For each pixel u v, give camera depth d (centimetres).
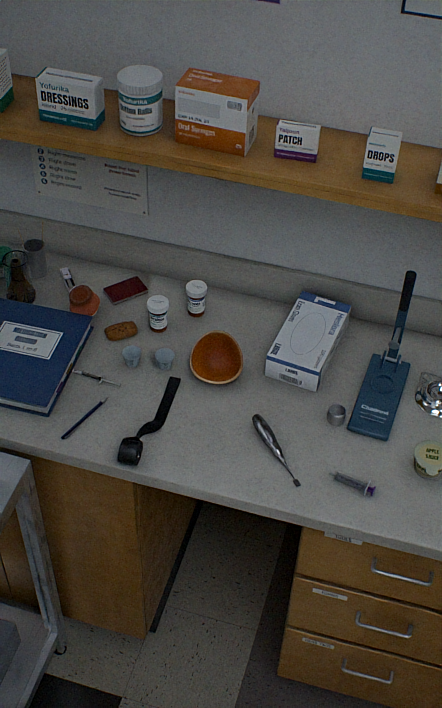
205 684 247.9
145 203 216.7
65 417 196.6
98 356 209.7
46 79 180.0
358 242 207.6
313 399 202.2
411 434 195.8
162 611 262.1
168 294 225.3
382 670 219.7
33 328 210.3
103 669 250.1
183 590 268.3
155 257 226.1
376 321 219.8
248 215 211.3
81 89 178.9
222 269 222.5
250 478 186.5
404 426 197.3
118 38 188.4
